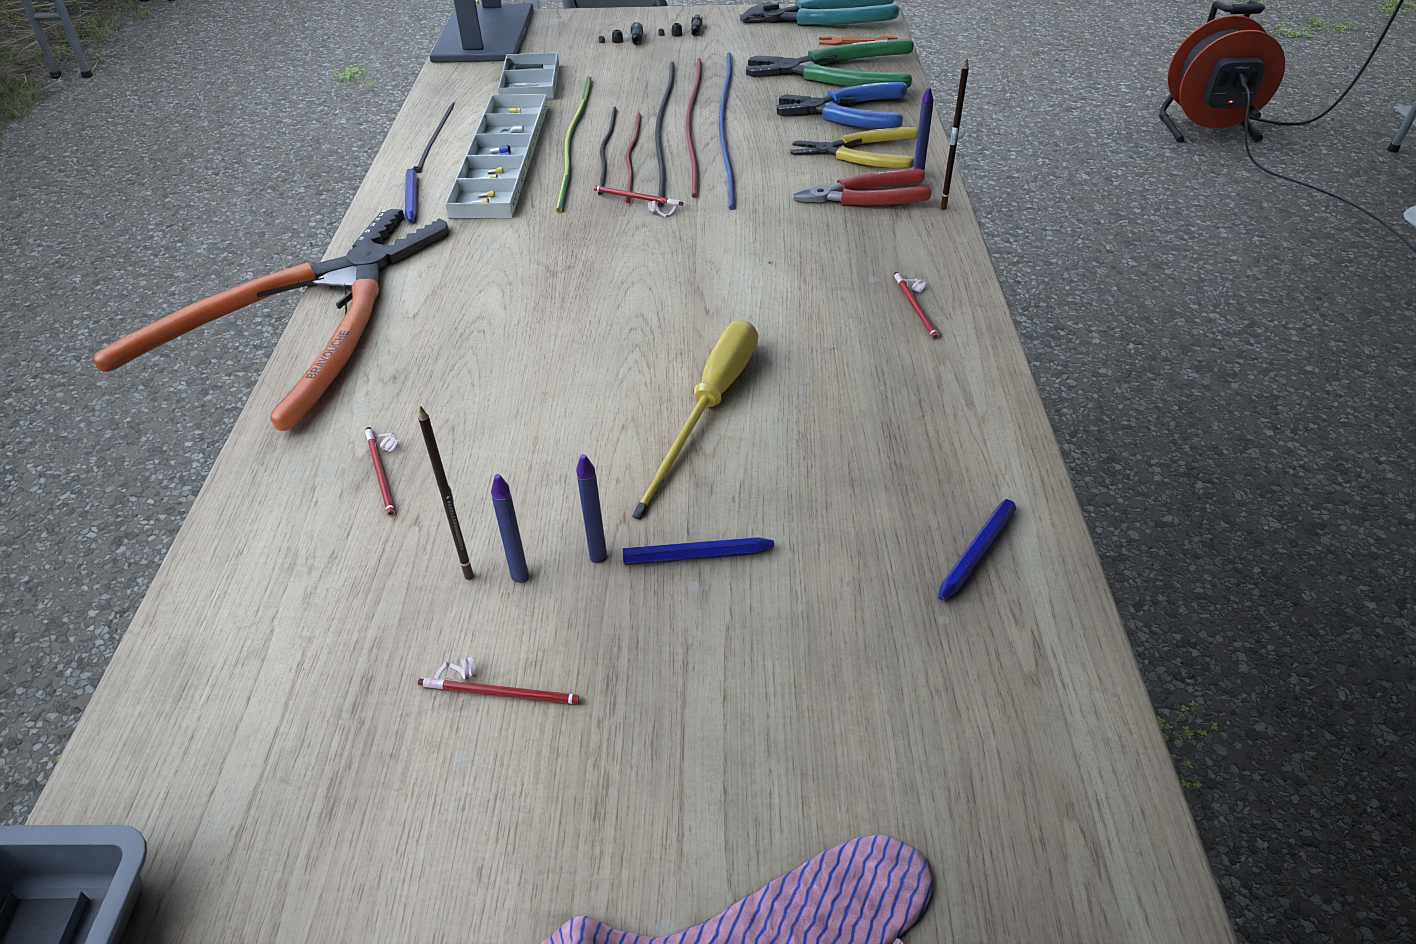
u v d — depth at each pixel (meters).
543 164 1.286
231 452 0.903
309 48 3.688
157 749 0.686
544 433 0.912
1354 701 1.605
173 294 2.535
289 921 0.600
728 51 1.536
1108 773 0.656
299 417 0.916
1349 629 1.706
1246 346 2.274
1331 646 1.682
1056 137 3.034
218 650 0.745
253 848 0.634
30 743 1.610
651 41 1.573
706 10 1.663
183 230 2.763
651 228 1.166
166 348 2.370
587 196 1.223
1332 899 1.382
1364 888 1.392
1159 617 1.734
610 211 1.196
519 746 0.681
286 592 0.784
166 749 0.686
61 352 2.369
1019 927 0.587
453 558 0.805
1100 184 2.822
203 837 0.640
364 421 0.930
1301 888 1.394
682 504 0.842
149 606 0.777
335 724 0.697
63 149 3.140
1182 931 0.583
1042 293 2.445
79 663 1.720
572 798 0.653
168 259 2.656
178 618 0.768
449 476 0.874
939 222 1.159
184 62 3.622
